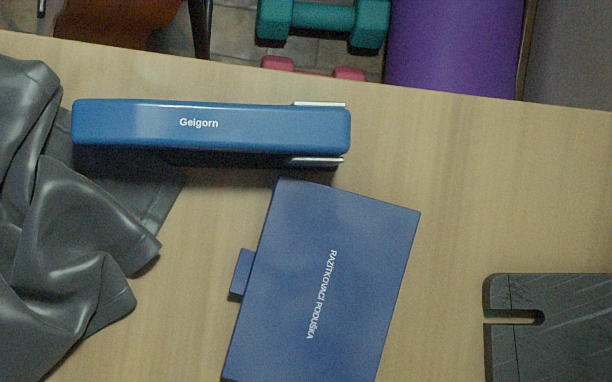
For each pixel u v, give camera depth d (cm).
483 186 43.9
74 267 41.2
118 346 43.5
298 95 44.0
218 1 118.8
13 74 41.9
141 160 43.0
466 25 104.7
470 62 104.4
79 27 80.5
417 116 44.0
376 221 42.4
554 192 43.9
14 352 40.8
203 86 44.0
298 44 118.7
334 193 42.5
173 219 43.7
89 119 39.7
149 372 43.4
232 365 42.1
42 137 42.3
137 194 43.5
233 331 42.5
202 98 44.0
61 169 41.4
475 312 43.6
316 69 118.6
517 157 43.9
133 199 43.5
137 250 42.1
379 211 42.4
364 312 42.3
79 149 43.1
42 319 42.3
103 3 68.7
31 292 41.9
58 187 40.7
